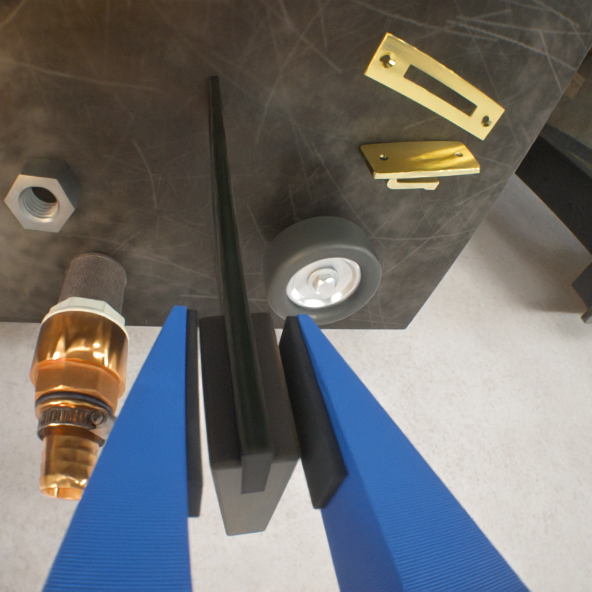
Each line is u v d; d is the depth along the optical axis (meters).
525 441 0.337
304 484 0.257
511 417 0.354
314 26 0.129
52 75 0.119
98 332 0.158
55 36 0.108
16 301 0.203
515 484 0.299
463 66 0.150
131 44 0.119
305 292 0.198
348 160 0.183
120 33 0.115
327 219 0.178
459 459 0.304
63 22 0.105
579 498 0.303
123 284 0.201
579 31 0.137
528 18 0.132
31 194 0.151
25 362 0.251
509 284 0.534
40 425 0.131
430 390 0.349
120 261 0.201
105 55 0.120
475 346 0.412
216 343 0.058
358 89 0.154
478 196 0.217
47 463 0.122
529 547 0.258
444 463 0.298
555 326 0.500
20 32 0.102
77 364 0.146
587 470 0.331
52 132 0.137
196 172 0.171
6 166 0.141
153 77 0.132
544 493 0.299
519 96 0.165
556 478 0.314
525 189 0.940
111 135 0.146
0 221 0.160
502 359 0.411
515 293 0.522
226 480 0.051
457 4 0.127
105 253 0.194
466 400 0.353
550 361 0.438
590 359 0.474
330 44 0.136
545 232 0.757
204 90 0.141
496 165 0.200
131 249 0.197
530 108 0.172
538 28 0.136
